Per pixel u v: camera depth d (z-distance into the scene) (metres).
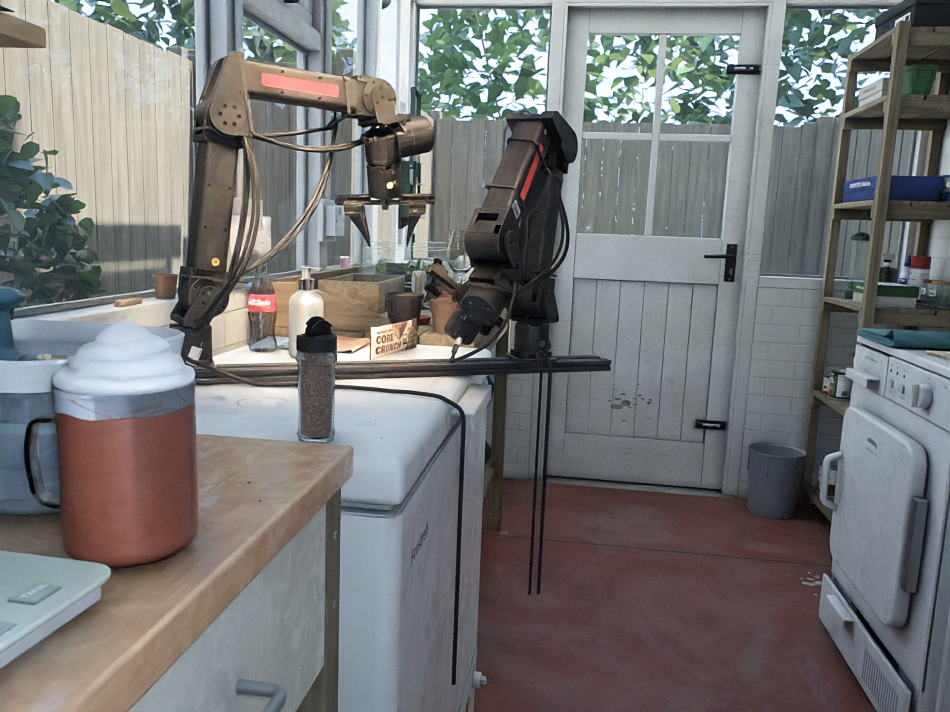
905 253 3.119
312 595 0.712
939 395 1.637
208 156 1.130
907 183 2.647
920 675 1.666
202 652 0.500
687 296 3.303
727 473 3.338
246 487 0.642
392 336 1.476
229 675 0.543
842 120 3.012
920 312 2.665
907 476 1.687
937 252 2.946
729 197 3.209
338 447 0.766
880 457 1.840
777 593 2.458
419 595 0.991
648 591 2.435
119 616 0.430
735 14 3.102
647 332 3.349
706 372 3.340
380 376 1.264
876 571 1.824
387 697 0.881
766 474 3.083
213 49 1.613
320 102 1.211
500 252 1.180
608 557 2.676
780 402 3.258
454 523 1.262
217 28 1.606
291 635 0.663
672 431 3.399
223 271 1.177
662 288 3.313
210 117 1.107
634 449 3.422
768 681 1.970
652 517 3.070
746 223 3.206
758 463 3.111
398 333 1.498
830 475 3.077
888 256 2.915
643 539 2.846
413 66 3.270
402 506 0.877
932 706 1.671
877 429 1.867
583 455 3.458
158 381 0.471
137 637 0.409
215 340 1.599
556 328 3.389
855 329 3.173
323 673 0.769
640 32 3.161
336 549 0.778
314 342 0.853
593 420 3.440
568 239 1.284
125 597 0.451
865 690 1.896
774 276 3.225
